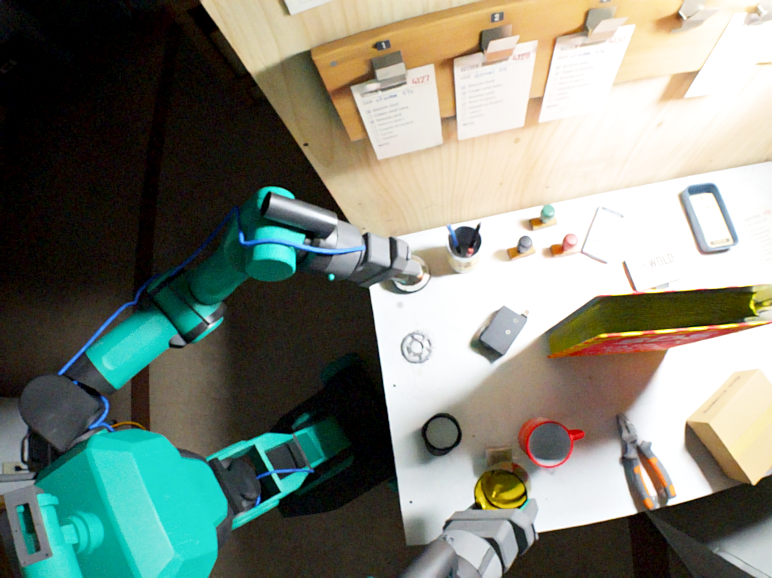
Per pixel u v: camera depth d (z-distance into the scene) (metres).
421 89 0.411
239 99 2.301
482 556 0.345
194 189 2.328
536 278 0.739
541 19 0.322
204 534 0.505
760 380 0.489
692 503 0.987
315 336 1.816
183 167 2.422
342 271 0.538
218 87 2.567
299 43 0.357
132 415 2.005
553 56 0.368
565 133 0.539
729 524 0.771
